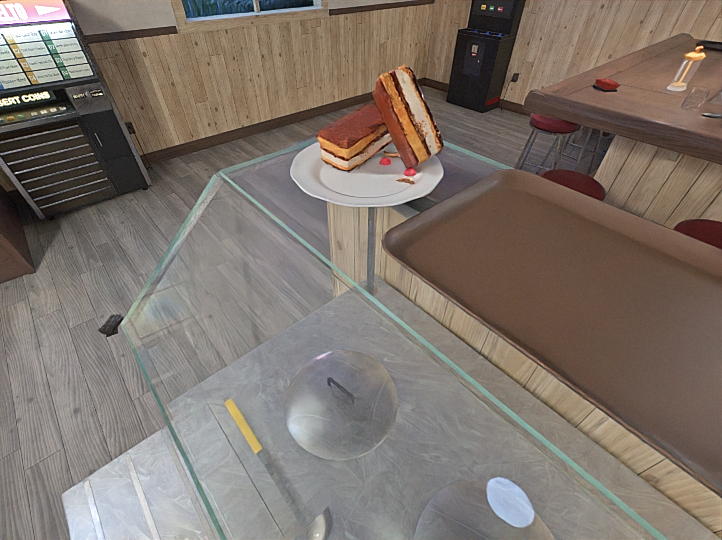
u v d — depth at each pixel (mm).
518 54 4484
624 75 2318
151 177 3426
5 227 2346
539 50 4287
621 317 347
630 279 387
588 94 2013
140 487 777
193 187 3290
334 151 533
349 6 4193
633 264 405
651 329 336
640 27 3530
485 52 4396
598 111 1751
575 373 301
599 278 388
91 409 1716
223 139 3989
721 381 296
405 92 492
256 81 3916
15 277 2380
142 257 2551
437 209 464
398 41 4952
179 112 3560
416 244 430
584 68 4028
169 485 781
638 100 1939
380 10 4503
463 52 4608
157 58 3210
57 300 2239
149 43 3116
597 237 442
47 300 2238
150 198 3143
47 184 2718
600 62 3894
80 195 2891
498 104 4946
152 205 3059
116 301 2235
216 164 3637
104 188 2981
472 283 381
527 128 4410
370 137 545
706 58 2691
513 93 4748
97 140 2774
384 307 361
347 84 4751
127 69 3107
